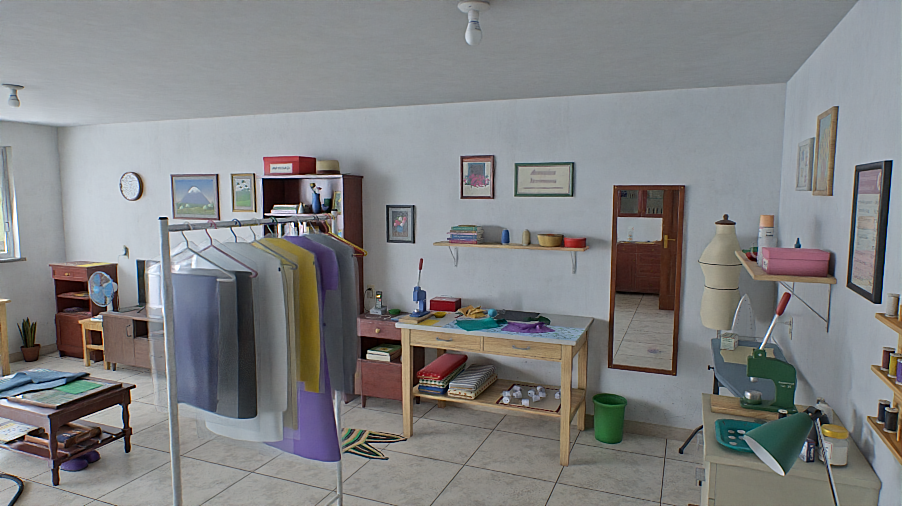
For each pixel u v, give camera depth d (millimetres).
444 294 4451
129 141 5561
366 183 4617
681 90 3680
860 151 1879
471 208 4299
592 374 4075
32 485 3276
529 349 3533
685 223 3748
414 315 3927
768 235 2478
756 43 2550
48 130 5853
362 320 4323
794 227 2996
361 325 4348
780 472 1415
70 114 4965
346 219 4429
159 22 2256
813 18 2183
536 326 3657
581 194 3982
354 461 3578
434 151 4367
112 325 5241
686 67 3042
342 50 2695
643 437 3939
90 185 5826
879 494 1558
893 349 1403
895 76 1582
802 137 2889
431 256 4462
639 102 3782
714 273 3406
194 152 5265
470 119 4234
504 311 4137
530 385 4097
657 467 3510
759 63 2943
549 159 4043
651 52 2718
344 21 2237
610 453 3696
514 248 3992
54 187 5932
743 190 3602
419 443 3836
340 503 2871
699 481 3290
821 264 2132
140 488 3246
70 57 2850
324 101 4216
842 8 2064
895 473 1451
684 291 3791
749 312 3156
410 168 4457
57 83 3539
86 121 5459
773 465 1443
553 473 3431
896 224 1523
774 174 3530
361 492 3209
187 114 4945
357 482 3319
